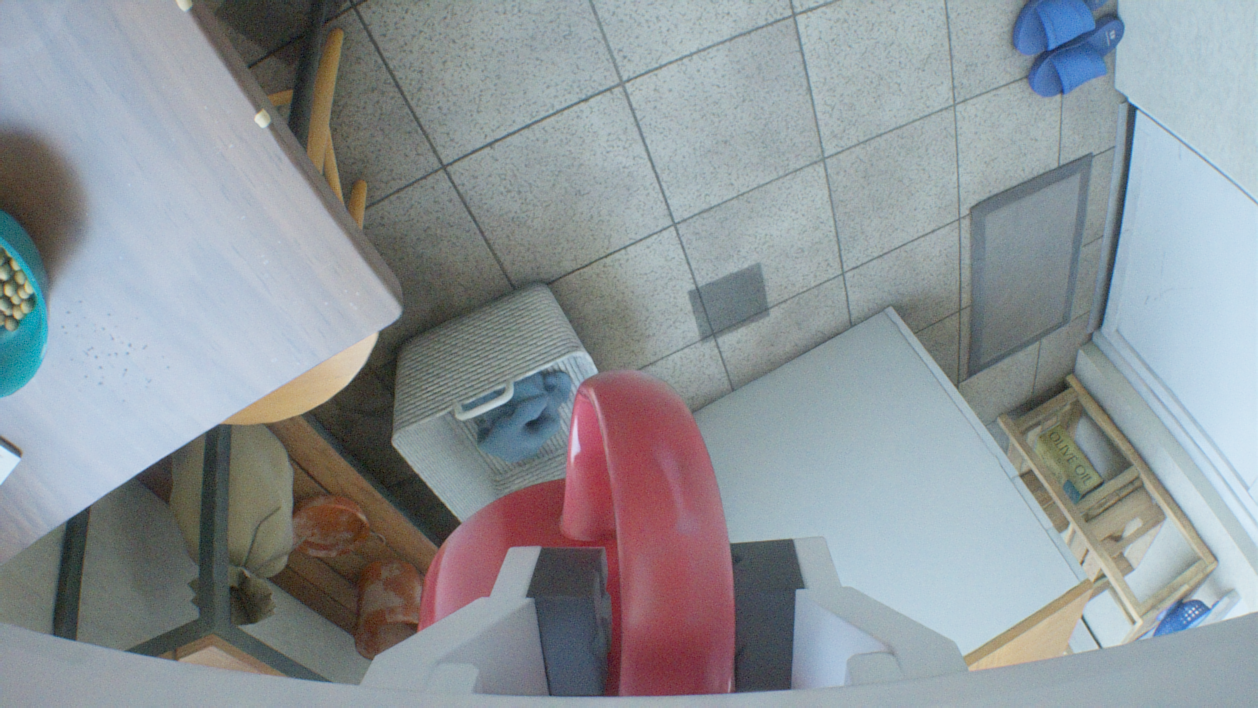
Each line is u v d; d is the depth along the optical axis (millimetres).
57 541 783
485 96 1086
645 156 1249
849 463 1522
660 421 109
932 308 1768
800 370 1696
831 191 1425
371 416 1439
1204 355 1636
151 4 262
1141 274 1791
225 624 657
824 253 1531
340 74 982
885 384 1595
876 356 1644
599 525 150
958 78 1322
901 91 1308
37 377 359
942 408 1512
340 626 1436
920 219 1551
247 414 785
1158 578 2106
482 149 1146
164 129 305
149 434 419
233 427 966
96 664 69
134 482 1012
